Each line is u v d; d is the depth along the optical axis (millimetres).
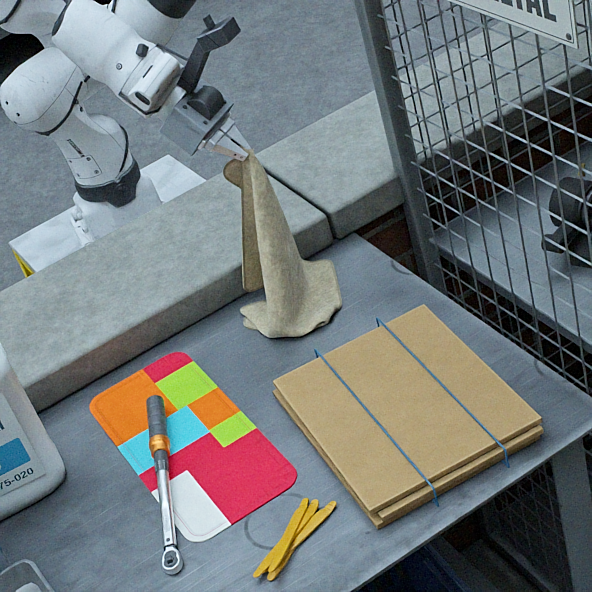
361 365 1575
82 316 1786
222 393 1650
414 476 1394
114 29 1562
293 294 1700
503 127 1548
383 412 1493
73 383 1729
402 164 1845
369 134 1987
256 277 1769
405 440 1444
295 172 1953
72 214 2217
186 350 1752
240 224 1872
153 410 1611
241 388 1651
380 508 1377
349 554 1367
